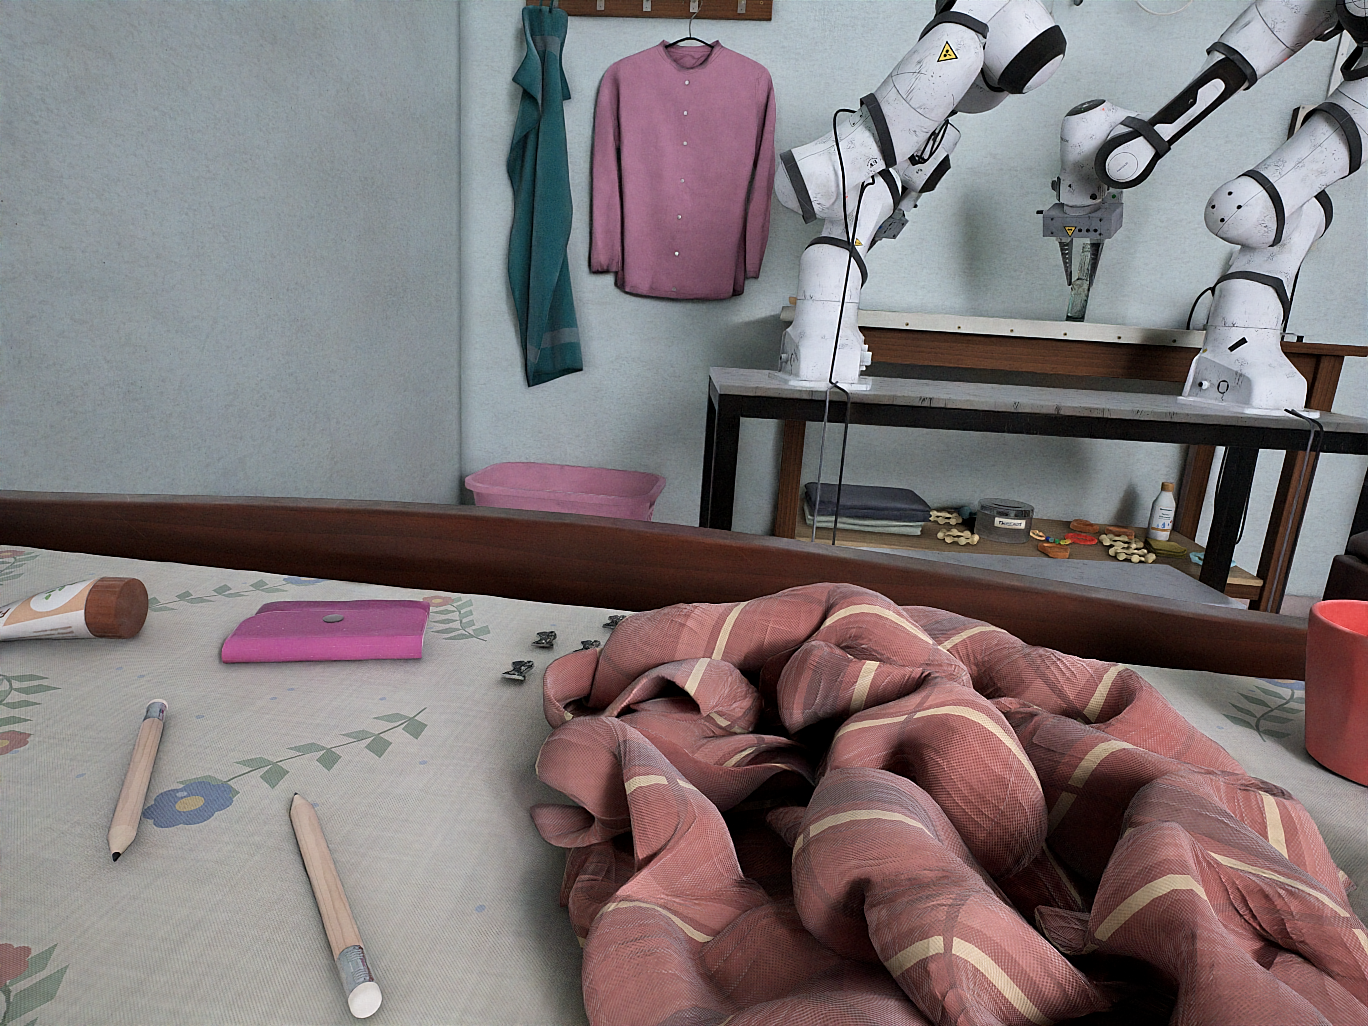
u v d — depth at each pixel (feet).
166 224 4.151
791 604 1.410
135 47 3.862
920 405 4.330
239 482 4.903
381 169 6.231
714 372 5.042
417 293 7.024
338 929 1.080
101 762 1.471
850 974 0.950
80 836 1.282
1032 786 1.101
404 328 6.843
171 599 2.244
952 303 7.401
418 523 2.617
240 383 4.831
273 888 1.195
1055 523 7.444
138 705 1.684
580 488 8.032
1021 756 1.115
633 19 7.197
